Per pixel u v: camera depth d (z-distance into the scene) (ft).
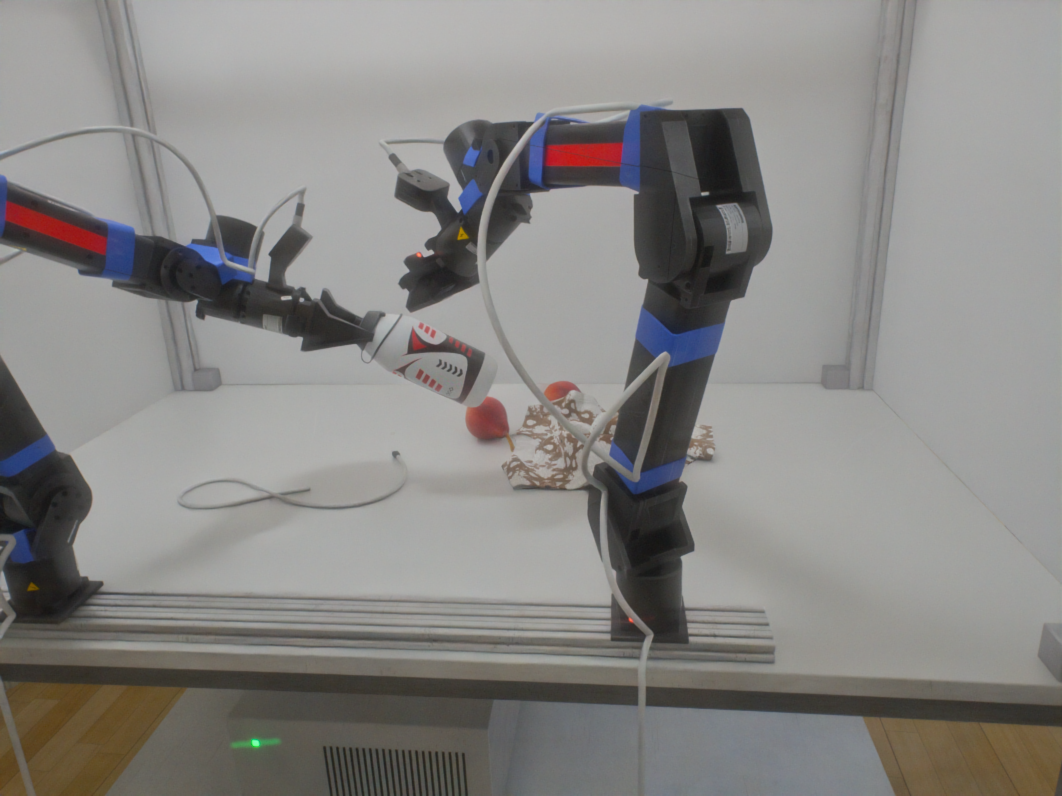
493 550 2.981
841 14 4.080
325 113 4.513
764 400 4.463
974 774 5.181
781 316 4.616
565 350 4.823
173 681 2.555
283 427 4.338
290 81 4.477
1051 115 2.699
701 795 4.171
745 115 1.863
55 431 3.998
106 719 5.977
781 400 4.453
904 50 3.988
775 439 3.913
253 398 4.845
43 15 3.935
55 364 3.998
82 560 3.033
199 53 4.480
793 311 4.600
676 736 4.573
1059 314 2.645
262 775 3.926
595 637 2.344
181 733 4.756
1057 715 2.252
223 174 4.691
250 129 4.588
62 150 4.056
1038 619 2.463
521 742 4.573
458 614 2.490
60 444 4.033
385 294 4.827
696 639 2.317
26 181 3.812
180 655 2.476
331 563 2.936
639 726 2.205
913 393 3.938
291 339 4.990
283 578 2.849
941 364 3.598
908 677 2.229
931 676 2.230
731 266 1.853
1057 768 5.210
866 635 2.414
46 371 3.936
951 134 3.498
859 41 4.111
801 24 4.114
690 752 4.455
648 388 2.039
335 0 4.313
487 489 3.490
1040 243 2.764
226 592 2.654
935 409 3.666
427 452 3.921
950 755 5.337
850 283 4.514
